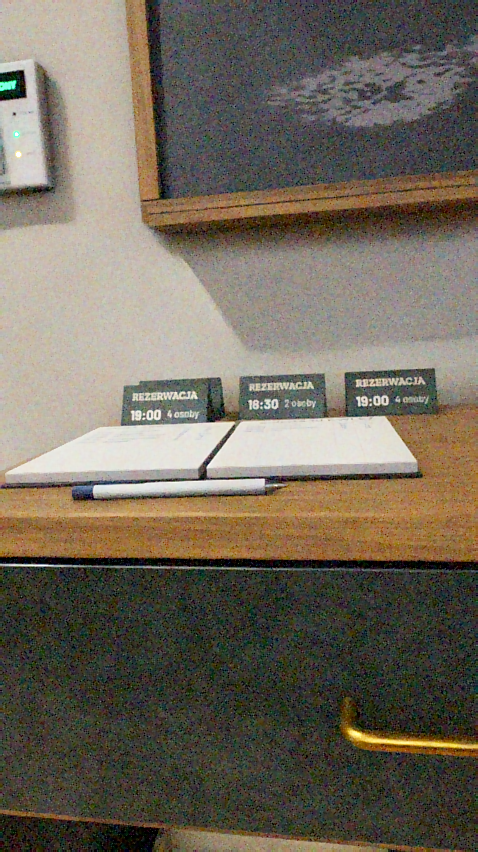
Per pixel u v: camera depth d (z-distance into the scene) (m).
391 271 0.763
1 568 0.406
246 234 0.786
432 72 0.710
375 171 0.738
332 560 0.380
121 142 0.795
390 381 0.719
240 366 0.813
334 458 0.453
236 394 0.820
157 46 0.758
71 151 0.808
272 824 0.401
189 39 0.751
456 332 0.761
